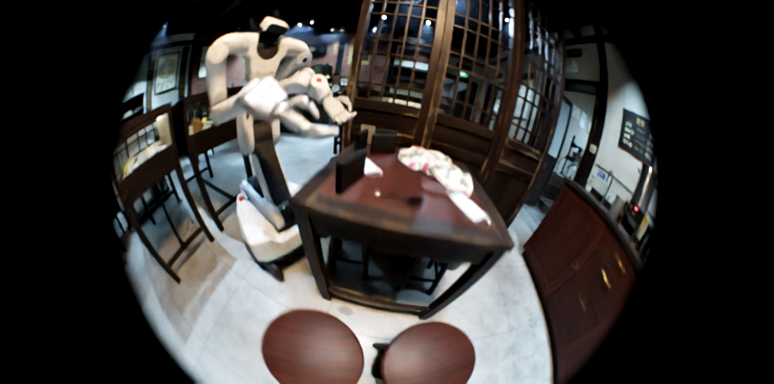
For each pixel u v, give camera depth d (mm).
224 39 195
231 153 2049
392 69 3840
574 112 1262
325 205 359
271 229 658
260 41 346
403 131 934
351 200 394
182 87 990
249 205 727
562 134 1394
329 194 400
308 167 2026
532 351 292
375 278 908
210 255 625
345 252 1045
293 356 199
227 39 205
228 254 716
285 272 793
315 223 404
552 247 743
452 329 332
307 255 480
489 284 887
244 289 579
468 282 425
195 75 1220
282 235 691
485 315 670
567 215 665
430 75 730
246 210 688
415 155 693
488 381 241
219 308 380
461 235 337
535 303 643
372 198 416
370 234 386
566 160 1605
